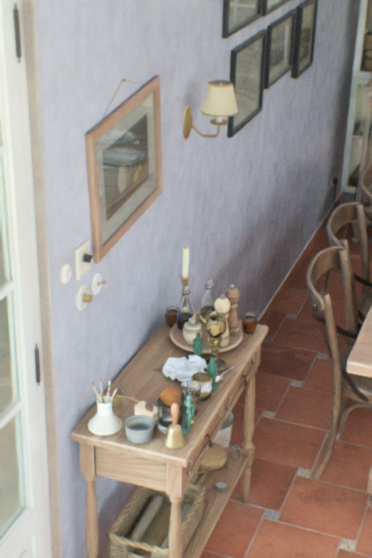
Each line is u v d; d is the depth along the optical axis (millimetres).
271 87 4578
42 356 2777
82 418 3061
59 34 2479
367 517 3852
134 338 3387
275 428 4388
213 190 3979
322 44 5476
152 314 3524
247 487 3868
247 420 3723
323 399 4614
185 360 3309
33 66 2401
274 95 4658
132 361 3337
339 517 3847
